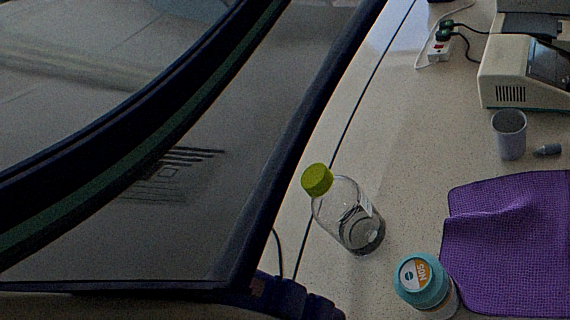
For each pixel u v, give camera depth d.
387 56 0.910
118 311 0.249
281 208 0.692
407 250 0.659
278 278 0.393
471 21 0.982
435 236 0.672
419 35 0.953
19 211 0.258
